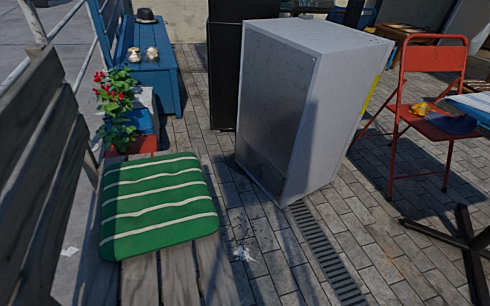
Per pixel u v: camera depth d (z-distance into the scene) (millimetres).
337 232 1301
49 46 677
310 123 1023
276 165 1256
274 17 1384
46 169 543
